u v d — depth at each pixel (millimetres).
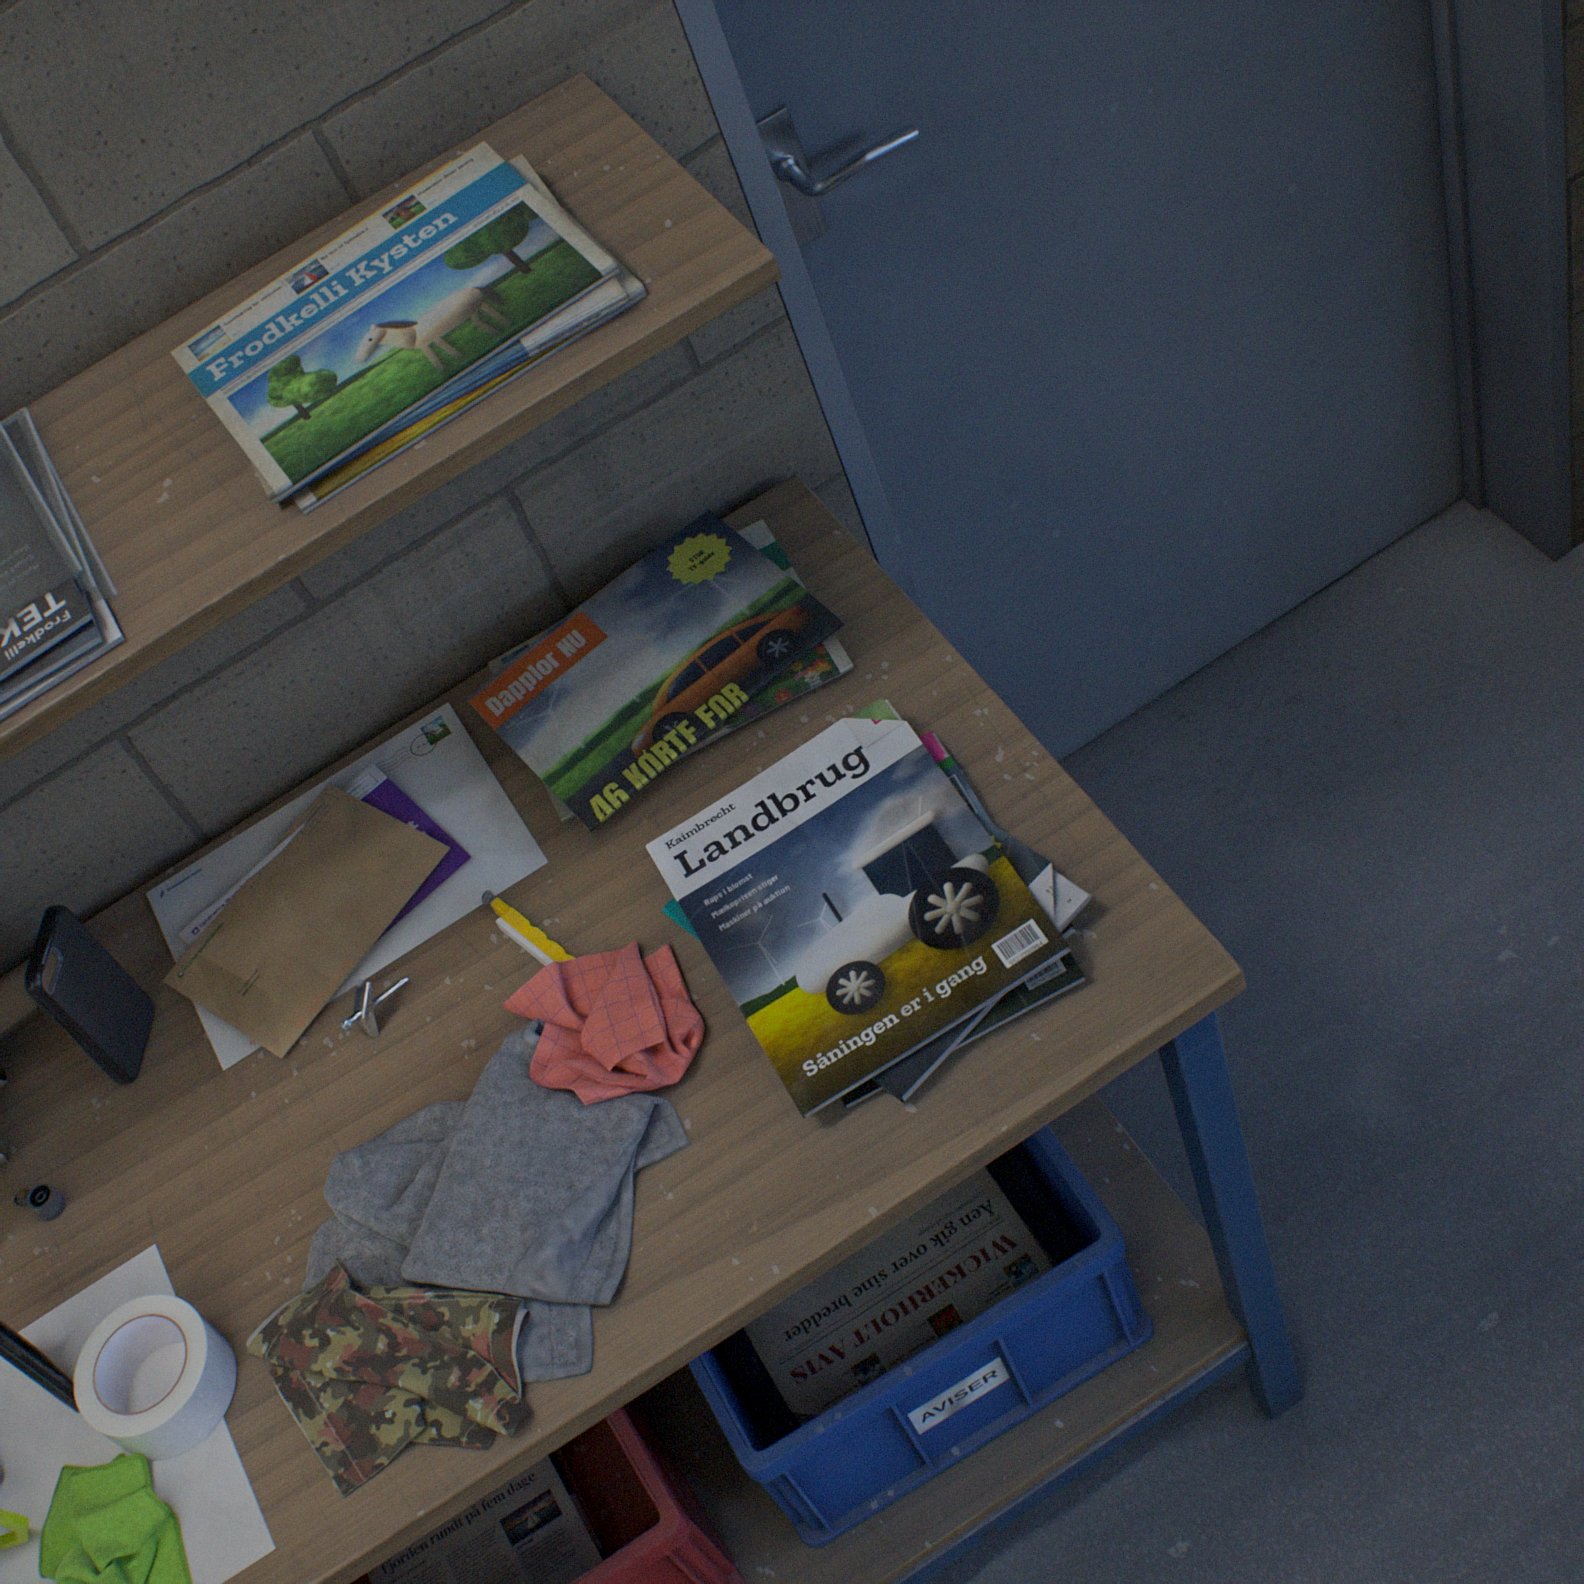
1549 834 2587
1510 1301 2270
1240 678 2855
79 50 1514
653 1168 1660
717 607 1937
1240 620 2850
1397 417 2748
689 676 1900
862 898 1709
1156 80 2221
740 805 1801
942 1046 1625
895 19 2025
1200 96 2262
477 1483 1551
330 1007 1842
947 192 2183
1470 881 2581
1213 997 1621
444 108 1682
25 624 1461
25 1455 1662
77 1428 1664
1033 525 2548
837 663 1887
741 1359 2230
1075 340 2396
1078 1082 1603
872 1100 1641
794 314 1972
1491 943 2525
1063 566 2617
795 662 1899
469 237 1565
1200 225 2378
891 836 1732
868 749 1785
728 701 1873
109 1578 1542
